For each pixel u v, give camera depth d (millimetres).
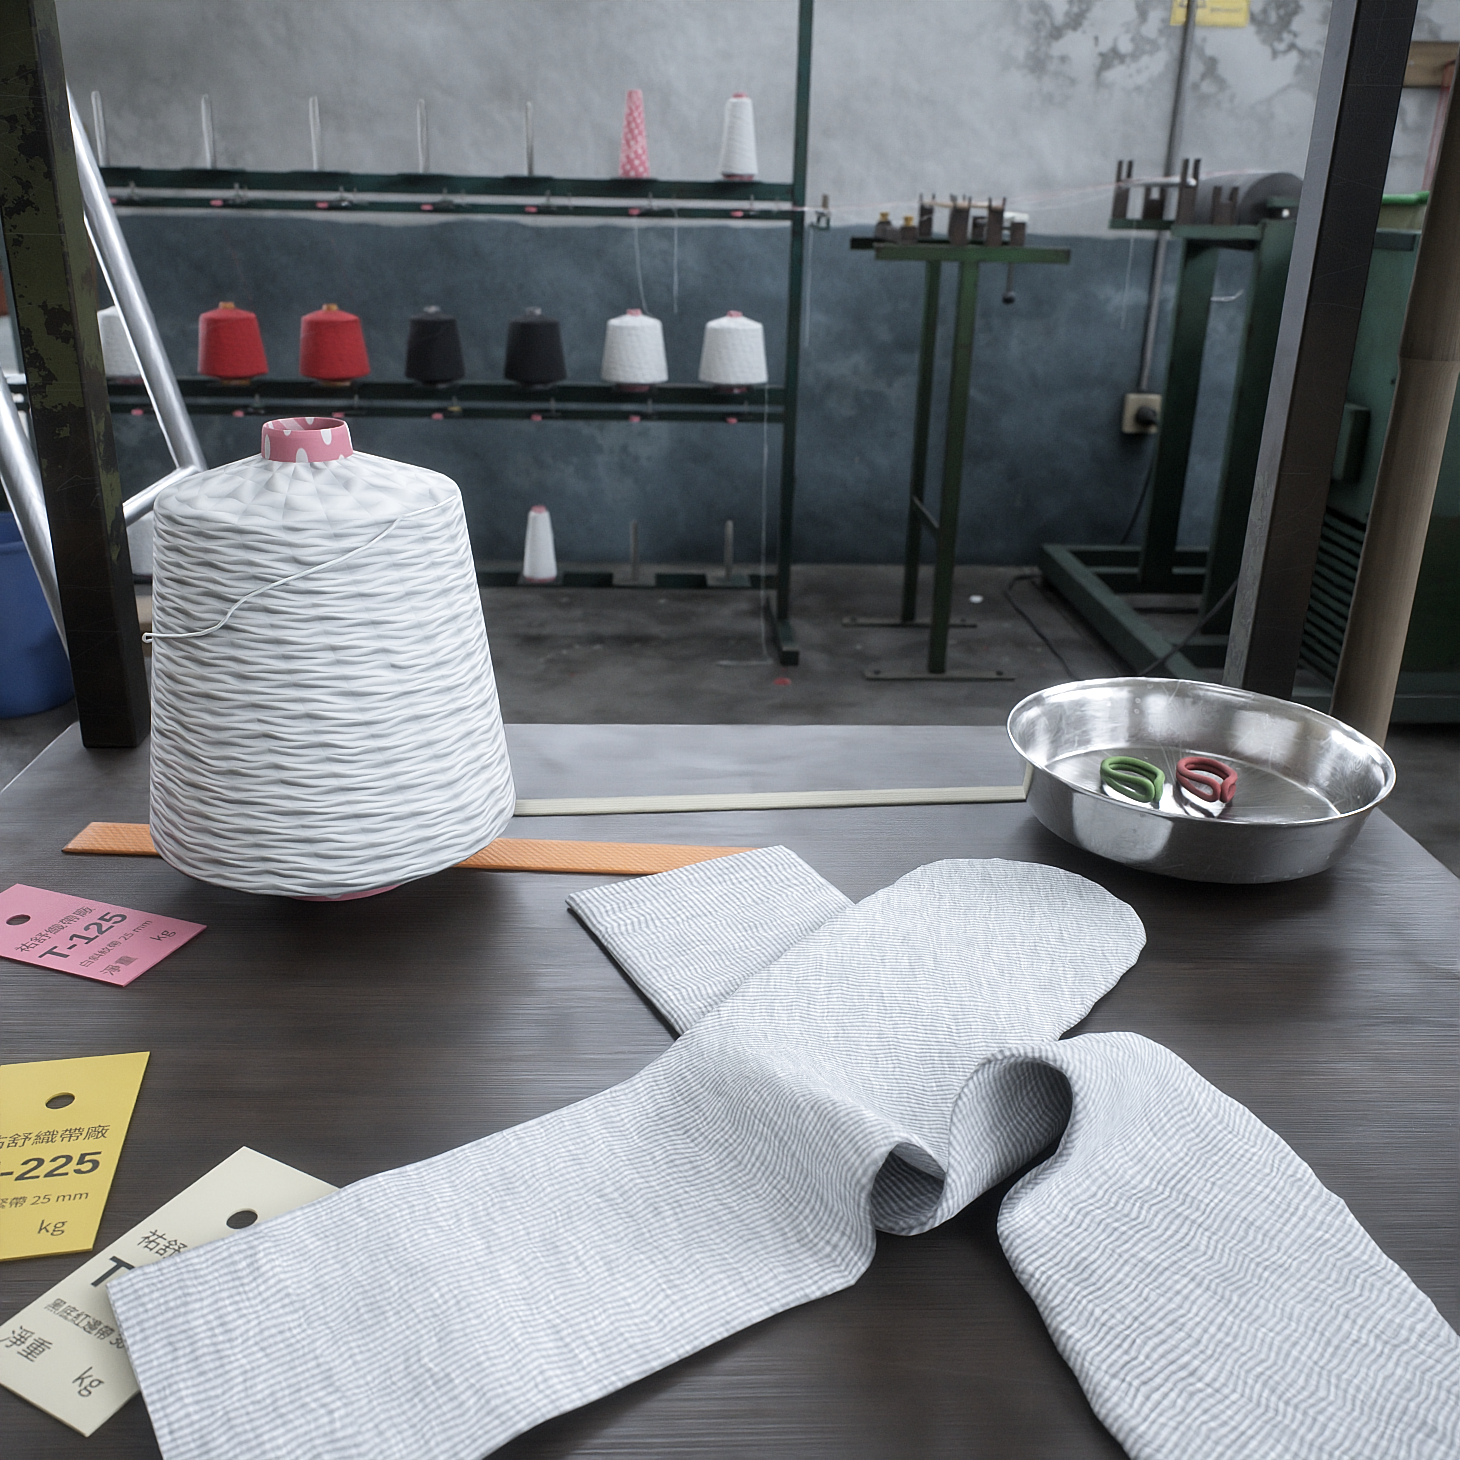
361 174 3011
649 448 3925
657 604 3659
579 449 3918
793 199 3067
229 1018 445
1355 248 588
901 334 3841
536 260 3730
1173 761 626
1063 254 2850
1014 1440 302
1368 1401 309
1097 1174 374
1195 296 3277
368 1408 302
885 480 3987
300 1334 321
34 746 2690
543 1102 408
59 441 594
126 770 624
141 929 494
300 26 3504
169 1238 352
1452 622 2748
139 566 3165
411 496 473
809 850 564
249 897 518
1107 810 523
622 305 3781
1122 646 3213
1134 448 3984
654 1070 416
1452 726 2950
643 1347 319
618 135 3627
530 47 3543
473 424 3880
